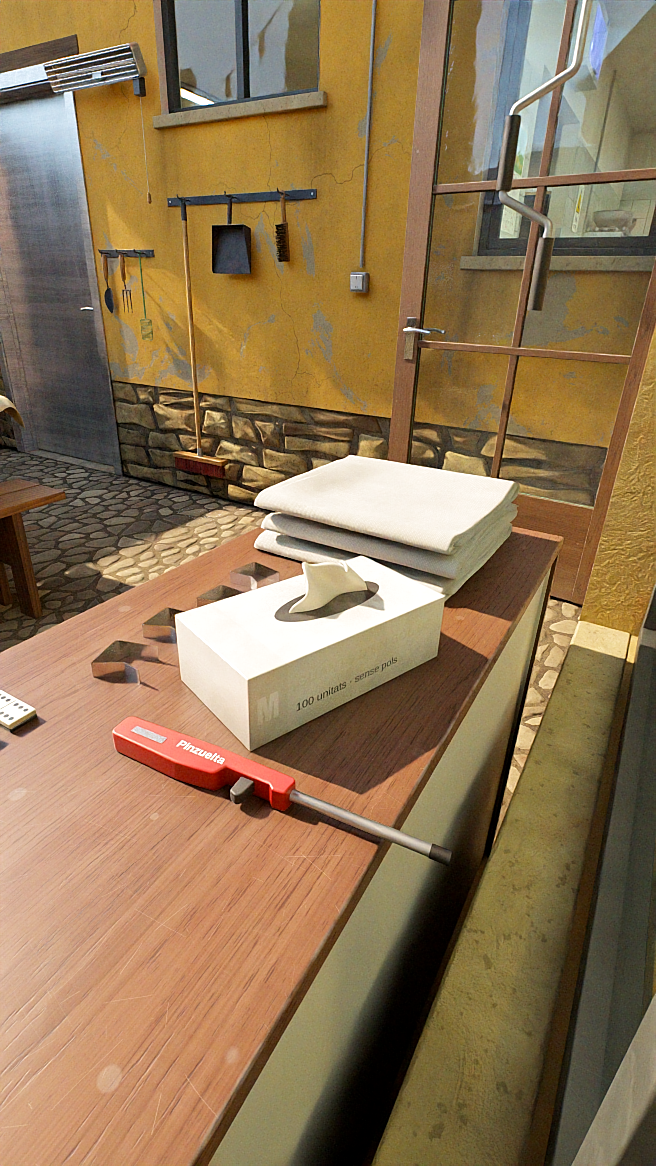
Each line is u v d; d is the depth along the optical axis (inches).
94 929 12.68
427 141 83.96
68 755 17.39
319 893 13.63
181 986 11.69
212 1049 10.73
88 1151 9.40
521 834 24.62
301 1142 17.24
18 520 78.87
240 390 123.82
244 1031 11.02
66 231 137.76
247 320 116.79
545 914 21.41
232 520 125.47
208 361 125.32
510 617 26.05
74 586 95.04
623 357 79.11
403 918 22.72
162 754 16.55
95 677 20.95
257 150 102.96
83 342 148.46
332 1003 16.35
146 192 117.62
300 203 102.53
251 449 129.03
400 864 19.70
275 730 18.16
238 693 17.30
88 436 160.84
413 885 22.84
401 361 97.97
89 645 22.82
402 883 20.82
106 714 19.14
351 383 110.23
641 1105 8.04
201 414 132.35
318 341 110.49
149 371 135.01
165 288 124.04
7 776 16.56
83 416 158.91
